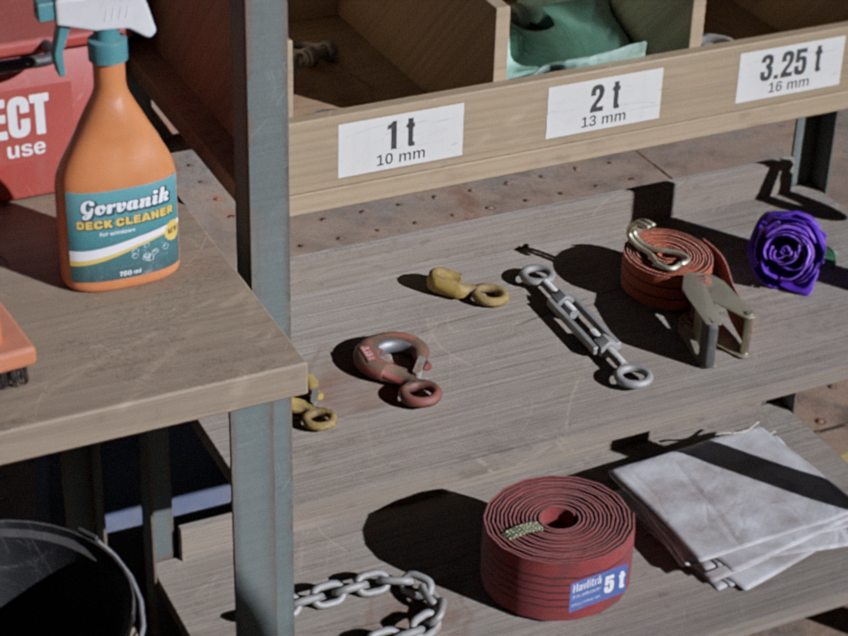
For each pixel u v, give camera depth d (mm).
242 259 1842
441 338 2286
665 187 2536
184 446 2525
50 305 1668
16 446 1514
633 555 2522
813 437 2767
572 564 2352
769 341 2299
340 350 2258
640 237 2406
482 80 1886
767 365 2253
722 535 2505
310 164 1802
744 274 2437
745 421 2798
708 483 2603
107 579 1999
